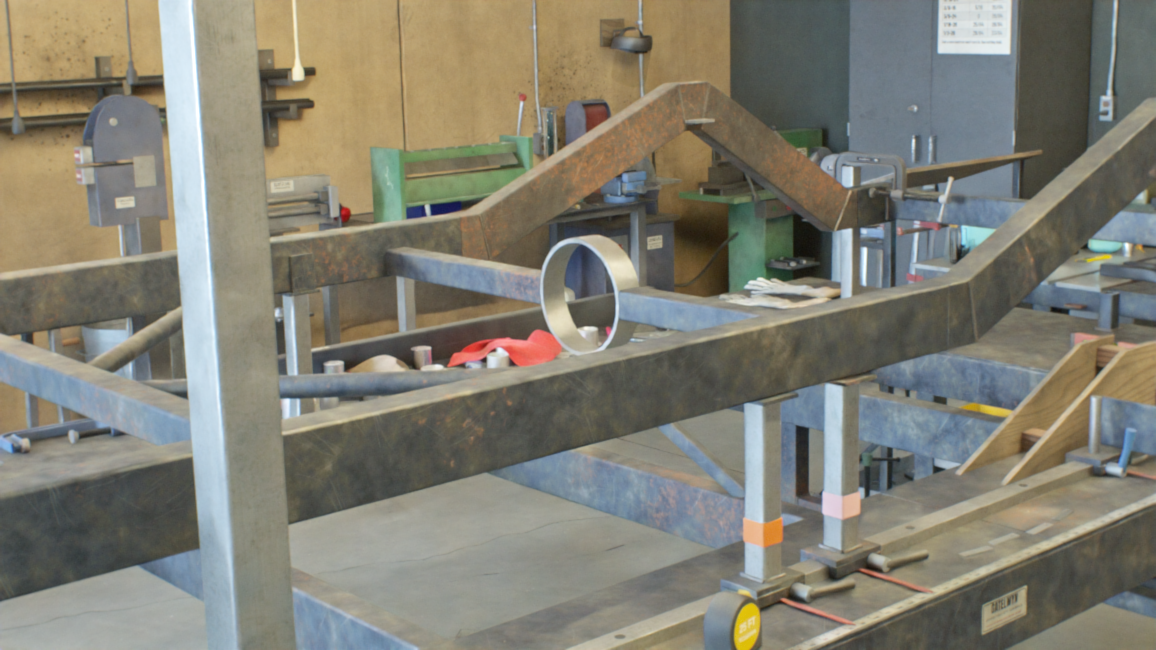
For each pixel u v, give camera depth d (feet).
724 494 8.822
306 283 9.910
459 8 24.931
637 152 11.660
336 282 10.088
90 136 18.743
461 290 25.699
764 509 7.106
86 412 6.879
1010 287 8.110
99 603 16.201
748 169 12.548
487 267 9.534
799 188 12.899
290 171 23.320
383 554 17.449
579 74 26.740
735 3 28.732
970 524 8.171
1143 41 22.936
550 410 6.147
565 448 6.226
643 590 7.375
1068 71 23.236
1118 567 8.268
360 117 23.993
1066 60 23.164
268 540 4.834
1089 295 15.846
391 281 24.768
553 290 9.214
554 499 19.236
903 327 7.561
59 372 7.049
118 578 16.903
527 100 26.076
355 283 24.331
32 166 20.766
